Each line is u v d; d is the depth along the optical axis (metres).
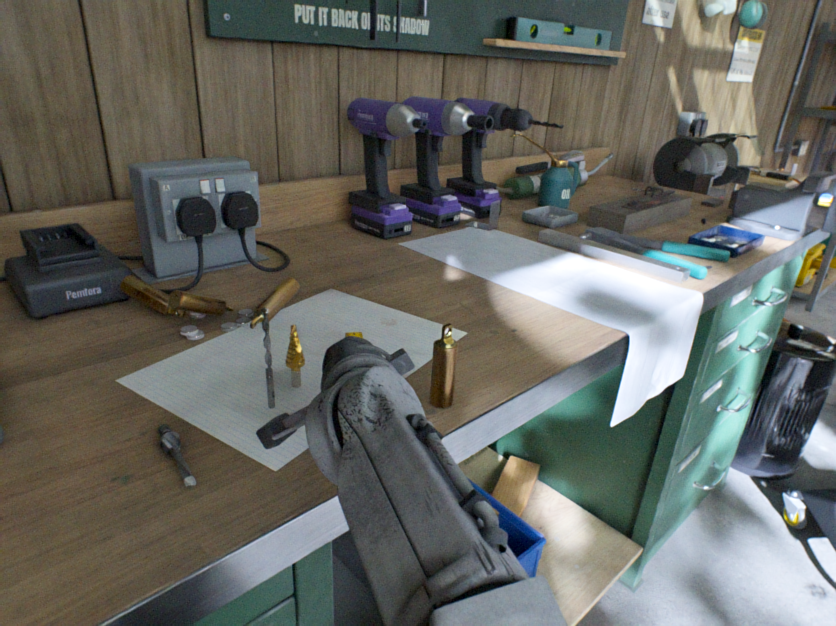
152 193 0.783
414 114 0.986
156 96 0.895
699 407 1.279
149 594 0.361
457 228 1.189
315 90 1.084
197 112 0.947
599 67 1.707
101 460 0.473
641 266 0.995
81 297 0.718
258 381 0.598
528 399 0.620
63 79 0.804
